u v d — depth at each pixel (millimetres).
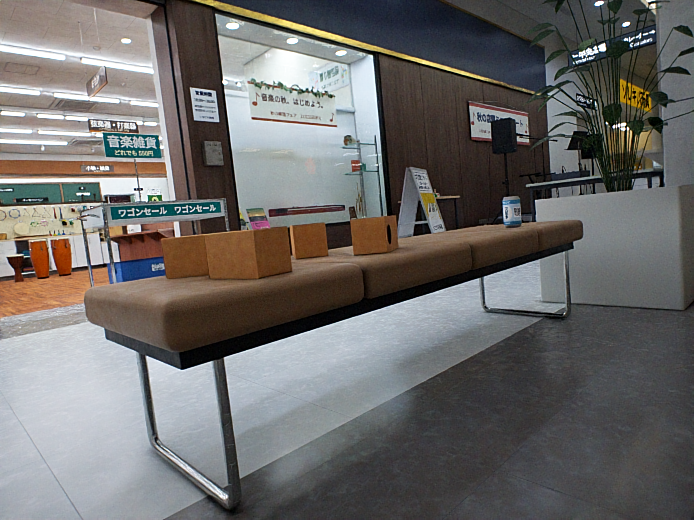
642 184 8552
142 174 17465
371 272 1005
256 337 841
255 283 814
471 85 7577
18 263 7902
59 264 8315
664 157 2671
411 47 6429
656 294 1935
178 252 1044
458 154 7300
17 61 7555
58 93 9236
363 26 5751
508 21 8486
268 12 4758
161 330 707
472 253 1314
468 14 7479
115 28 6738
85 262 9529
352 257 1133
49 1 5825
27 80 8438
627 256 1995
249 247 866
